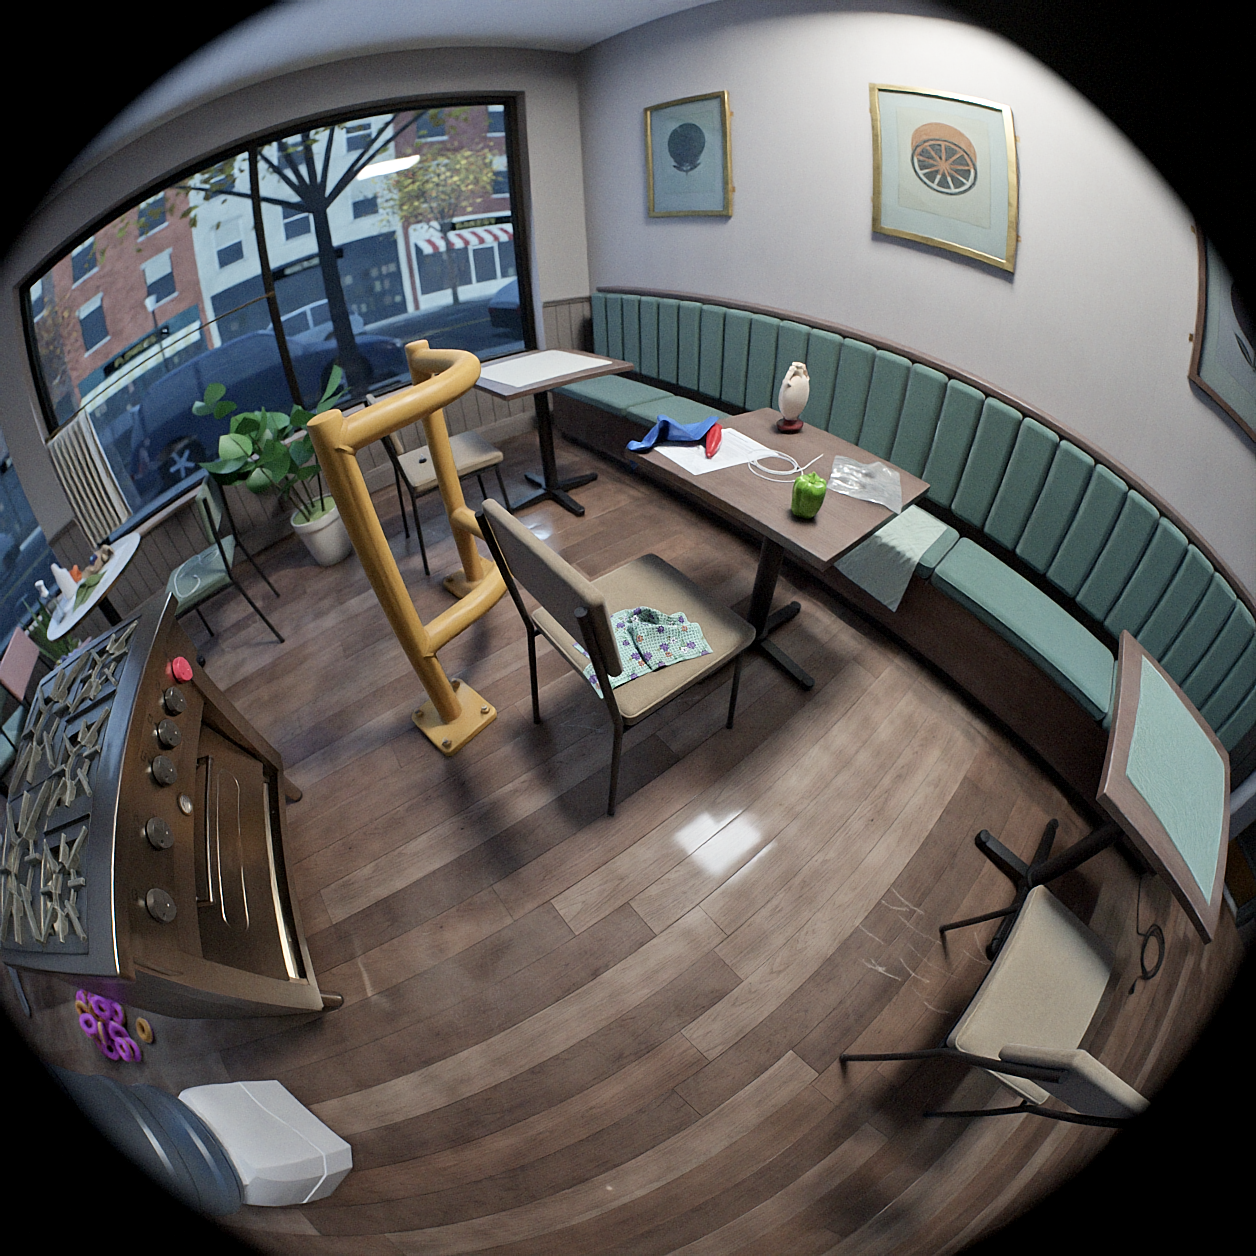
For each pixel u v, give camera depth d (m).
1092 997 0.331
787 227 1.451
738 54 0.773
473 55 0.969
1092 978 0.366
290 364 1.987
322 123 0.971
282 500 2.369
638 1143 0.615
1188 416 0.445
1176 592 0.671
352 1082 0.673
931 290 1.153
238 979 0.513
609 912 1.093
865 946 0.941
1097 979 0.356
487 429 3.015
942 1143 0.392
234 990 0.479
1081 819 1.009
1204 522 0.533
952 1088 0.535
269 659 1.759
